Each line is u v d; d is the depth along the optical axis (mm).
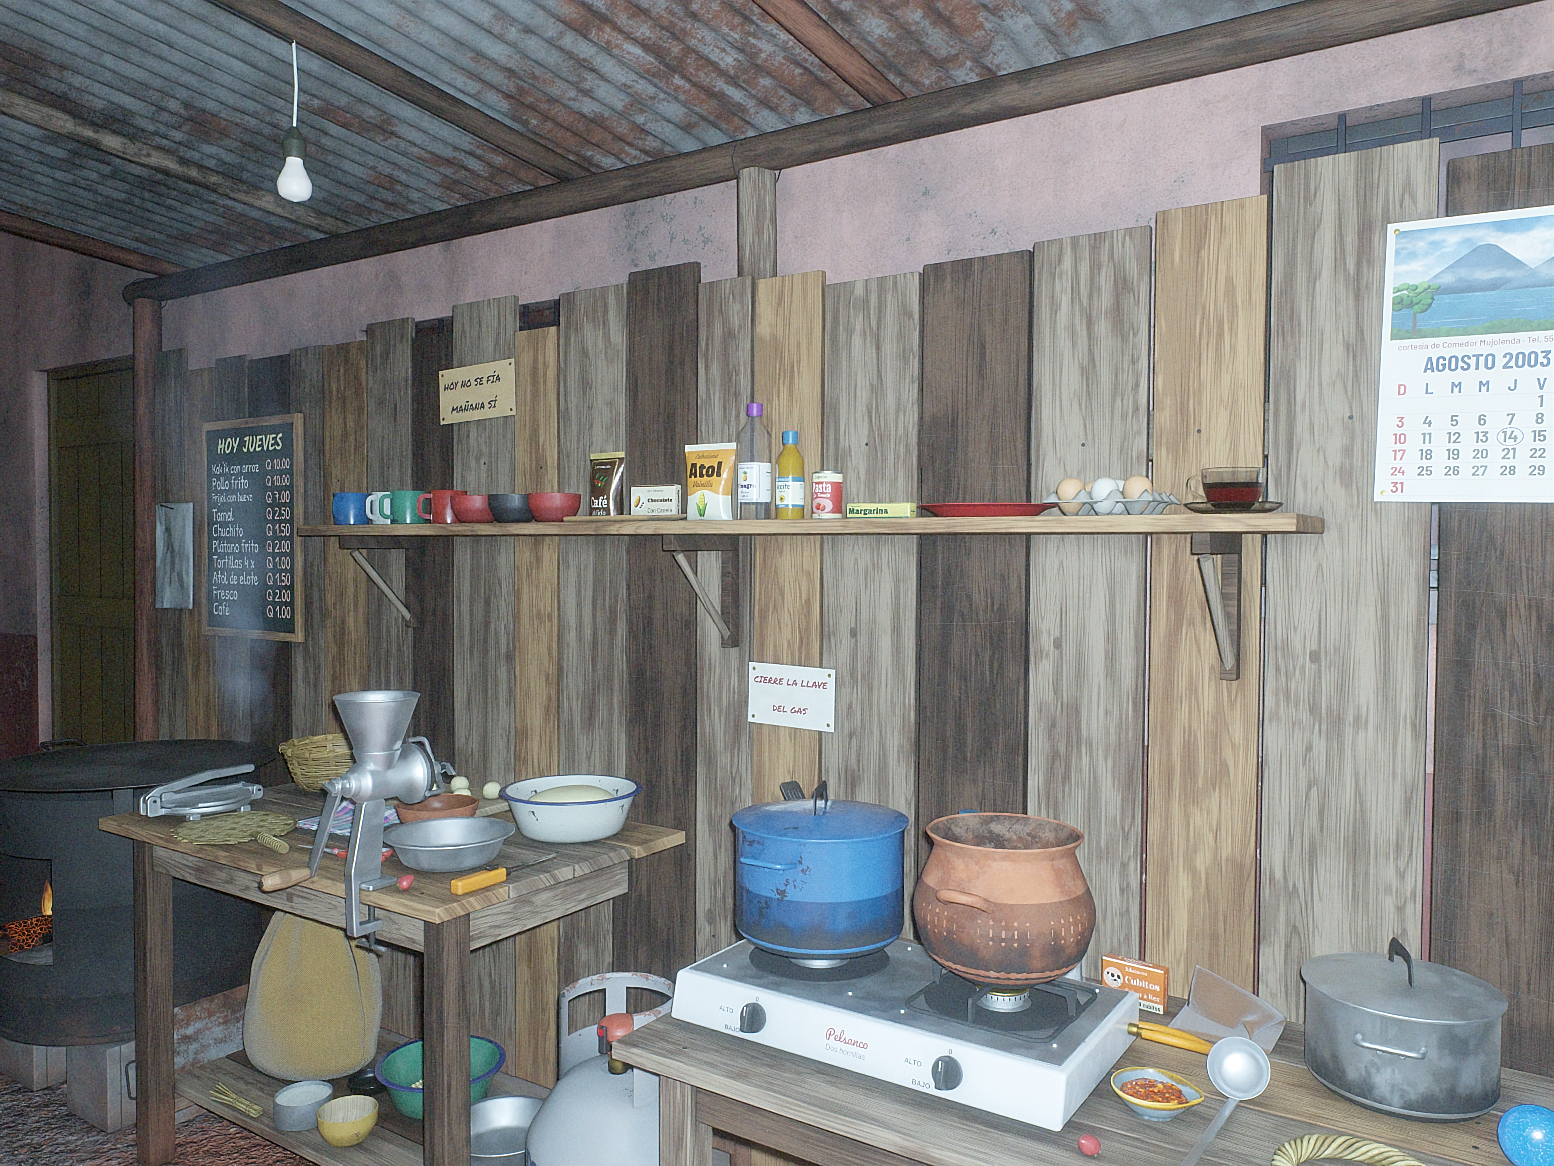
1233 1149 1307
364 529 2572
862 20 1974
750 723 2297
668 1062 1528
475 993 2767
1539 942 1564
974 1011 1456
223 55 2249
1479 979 1477
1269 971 1757
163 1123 2400
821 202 2465
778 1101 1429
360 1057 2456
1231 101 1999
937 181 2313
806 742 2220
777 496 2077
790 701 2233
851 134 2134
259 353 3643
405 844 1958
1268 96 1965
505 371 2655
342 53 2077
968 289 2010
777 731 2258
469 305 2727
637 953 2248
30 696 4565
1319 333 1699
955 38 2037
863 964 1664
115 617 4301
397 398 2879
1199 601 1805
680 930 2407
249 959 2824
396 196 2954
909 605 2090
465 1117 1890
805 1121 1407
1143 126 2085
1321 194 1694
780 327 2233
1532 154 1549
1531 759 1564
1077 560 1913
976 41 2015
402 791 1934
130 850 2564
